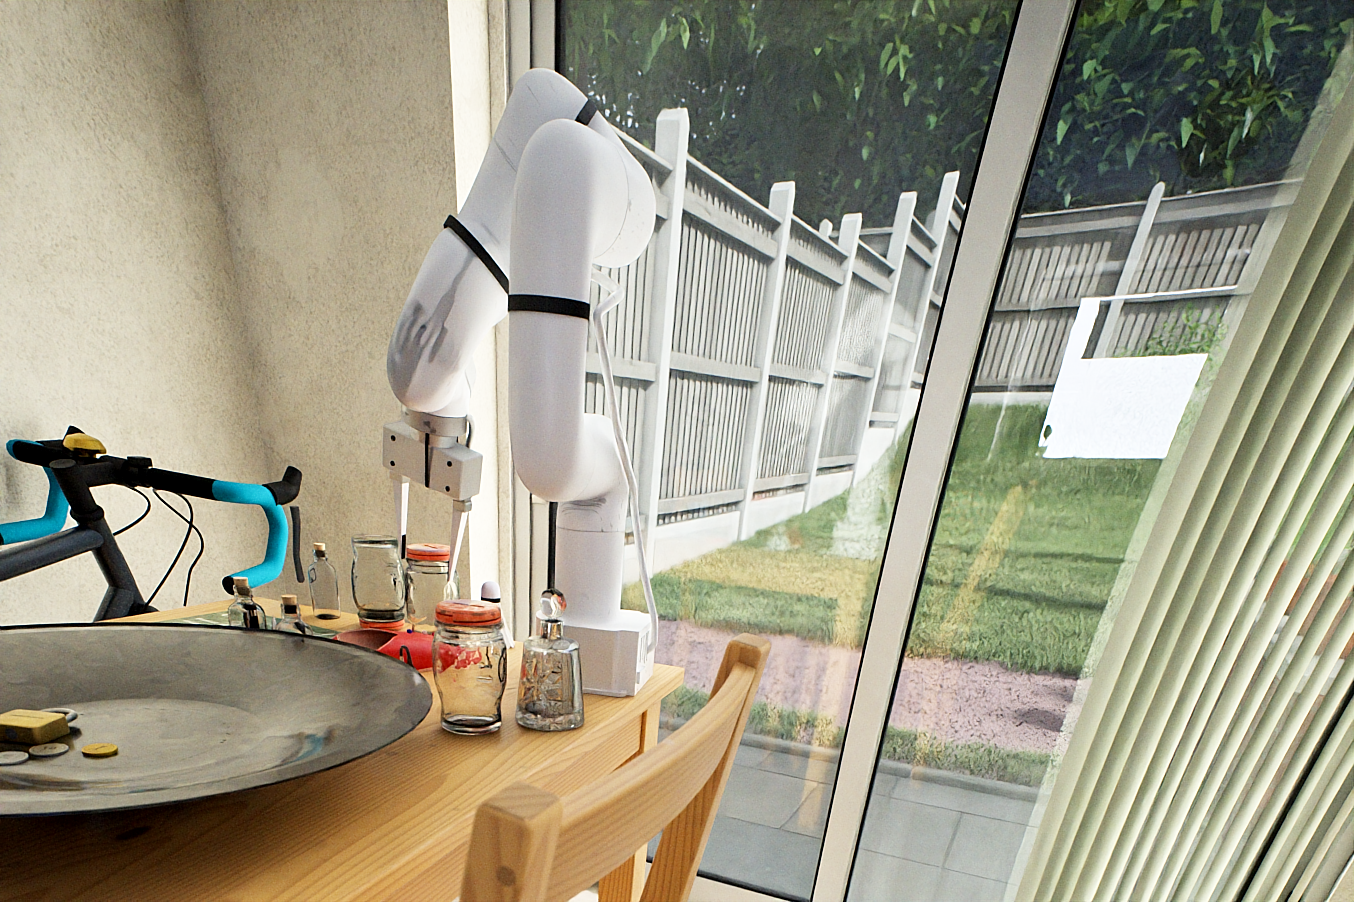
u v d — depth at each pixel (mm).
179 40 1607
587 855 396
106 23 1511
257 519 1932
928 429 1436
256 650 866
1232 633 1263
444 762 792
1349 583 1250
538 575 1863
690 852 699
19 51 1421
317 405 1799
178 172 1639
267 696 802
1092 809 1440
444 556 1136
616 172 785
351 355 1718
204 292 1719
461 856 753
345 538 1903
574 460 854
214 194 1702
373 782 740
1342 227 1072
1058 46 1240
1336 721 1404
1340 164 1108
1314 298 1116
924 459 1454
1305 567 1268
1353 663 1268
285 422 1852
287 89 1579
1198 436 1197
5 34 1404
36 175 1459
